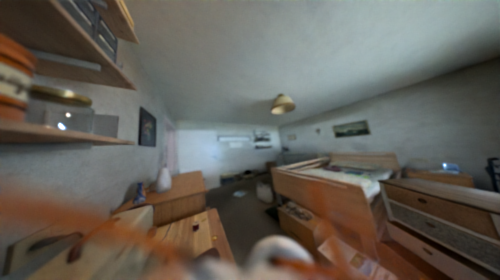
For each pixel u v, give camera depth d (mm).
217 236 412
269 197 1625
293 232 969
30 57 148
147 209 307
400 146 1708
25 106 145
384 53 987
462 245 484
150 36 710
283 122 3571
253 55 911
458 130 1326
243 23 674
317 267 74
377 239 670
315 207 60
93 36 281
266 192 1635
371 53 976
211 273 57
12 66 133
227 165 2915
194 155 2378
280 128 4108
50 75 302
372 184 1167
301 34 765
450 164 1343
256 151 3501
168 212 608
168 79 1131
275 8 611
